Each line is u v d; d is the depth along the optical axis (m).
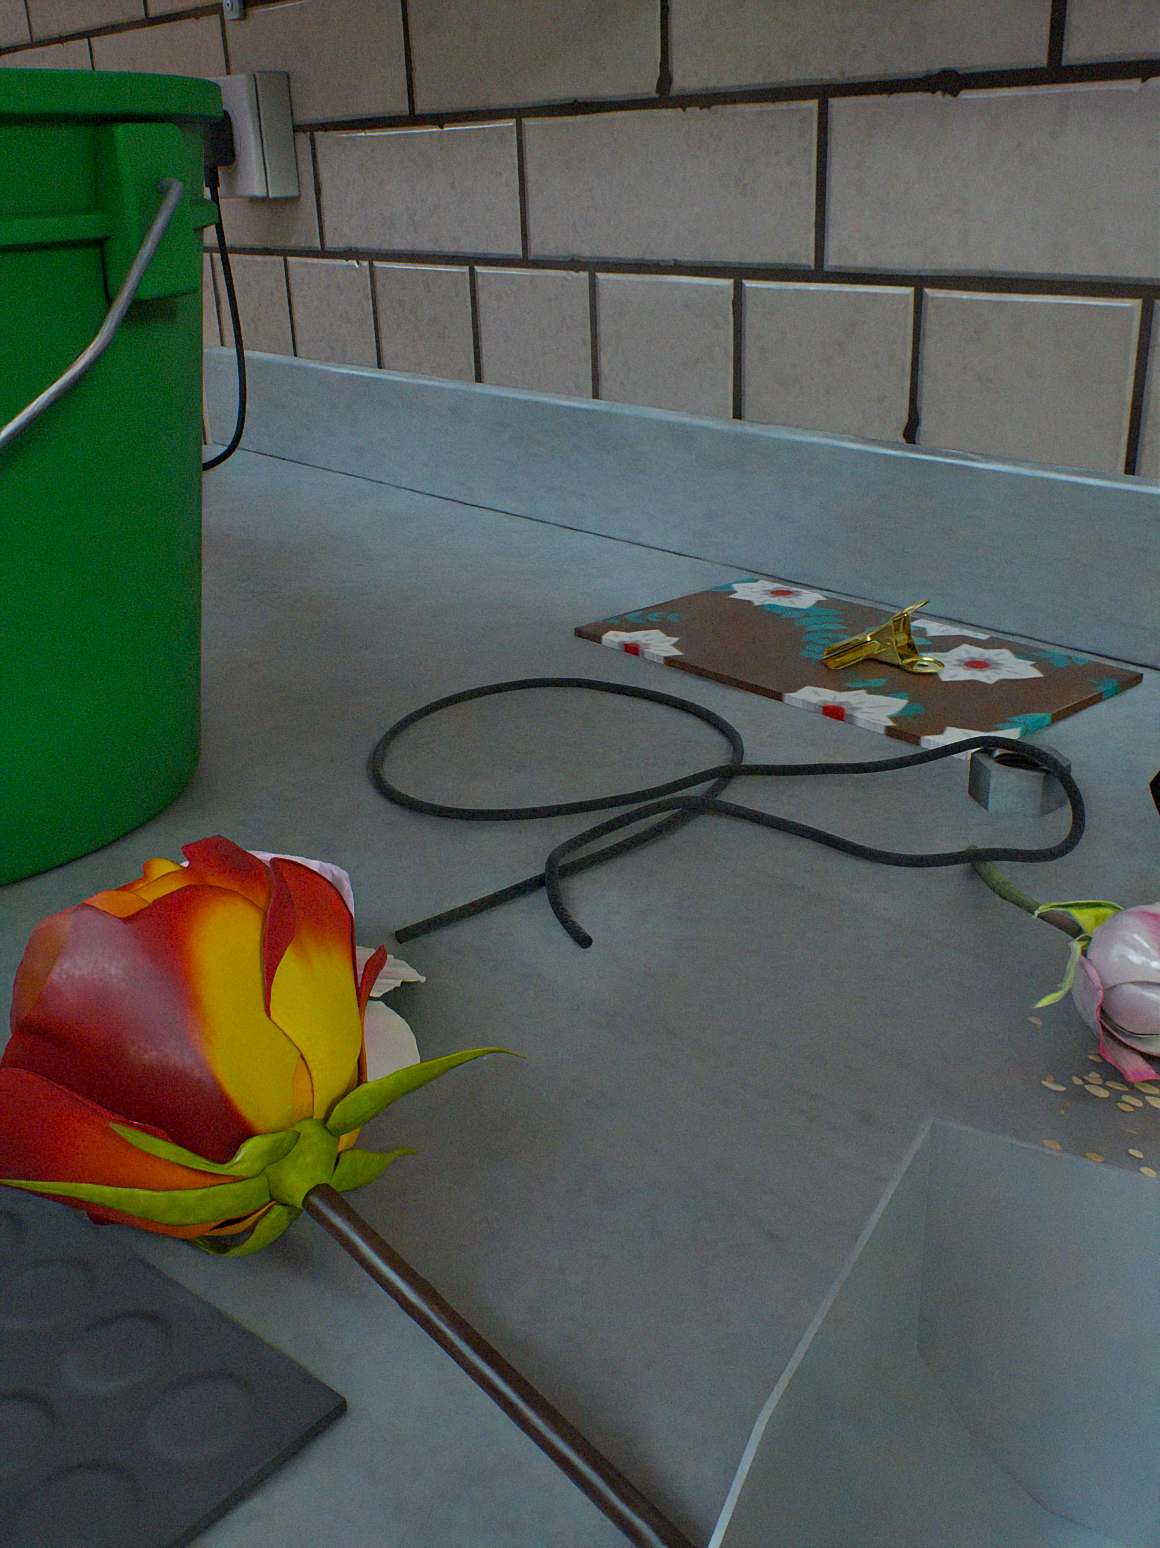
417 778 0.568
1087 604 0.668
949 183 0.695
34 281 0.422
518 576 0.836
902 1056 0.384
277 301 1.183
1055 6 0.632
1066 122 0.643
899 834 0.507
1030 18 0.642
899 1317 0.238
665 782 0.556
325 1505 0.262
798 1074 0.378
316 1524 0.258
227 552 0.912
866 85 0.714
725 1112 0.364
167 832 0.530
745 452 0.802
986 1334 0.246
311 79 1.062
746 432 0.797
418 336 1.051
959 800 0.532
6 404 0.428
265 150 1.087
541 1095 0.374
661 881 0.481
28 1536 0.254
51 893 0.488
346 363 1.132
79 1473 0.266
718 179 0.801
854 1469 0.228
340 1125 0.295
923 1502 0.239
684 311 0.848
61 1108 0.289
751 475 0.803
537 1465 0.268
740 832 0.513
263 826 0.532
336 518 0.988
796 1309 0.302
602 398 0.922
